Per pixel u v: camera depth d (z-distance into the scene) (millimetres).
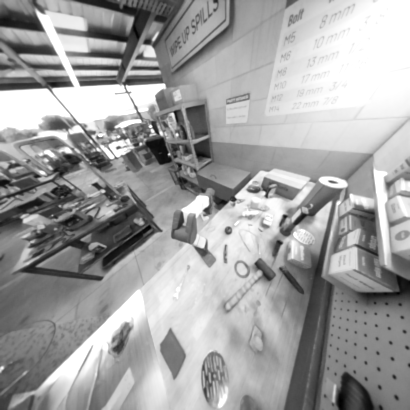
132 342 439
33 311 1307
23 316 1286
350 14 489
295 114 802
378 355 194
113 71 5674
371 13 460
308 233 635
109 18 2952
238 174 1338
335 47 556
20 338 654
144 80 7249
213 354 384
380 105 558
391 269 178
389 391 165
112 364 406
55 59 3611
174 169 2524
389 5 432
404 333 182
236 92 999
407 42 445
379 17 454
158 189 3035
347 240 314
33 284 1567
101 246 1370
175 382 356
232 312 452
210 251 660
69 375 405
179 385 351
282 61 704
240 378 342
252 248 630
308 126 789
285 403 302
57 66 4299
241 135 1207
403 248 181
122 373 387
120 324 485
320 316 355
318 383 277
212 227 788
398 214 222
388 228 223
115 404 343
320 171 888
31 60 3740
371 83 542
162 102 1413
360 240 282
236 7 714
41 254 933
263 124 990
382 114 568
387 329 202
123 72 5227
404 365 166
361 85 563
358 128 644
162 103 1426
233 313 450
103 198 1476
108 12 2797
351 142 692
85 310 1223
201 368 366
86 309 1228
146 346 424
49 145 7554
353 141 684
